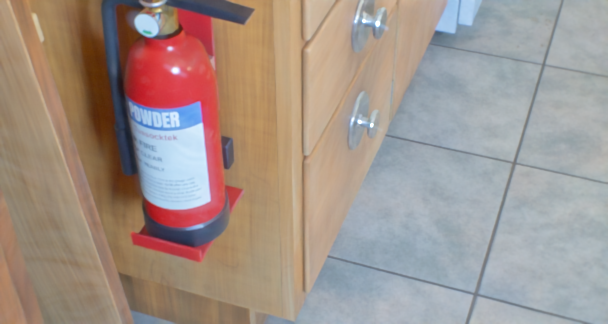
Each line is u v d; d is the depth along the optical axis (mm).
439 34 2011
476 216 1575
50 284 1042
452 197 1612
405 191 1626
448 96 1841
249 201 1155
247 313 1316
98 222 937
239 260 1242
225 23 980
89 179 1242
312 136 1101
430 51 1966
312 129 1093
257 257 1223
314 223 1216
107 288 999
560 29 2028
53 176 869
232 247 1228
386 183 1642
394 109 1582
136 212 1253
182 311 1372
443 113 1798
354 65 1222
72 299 1050
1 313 859
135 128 966
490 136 1742
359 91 1288
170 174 988
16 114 815
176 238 1054
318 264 1297
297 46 993
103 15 924
